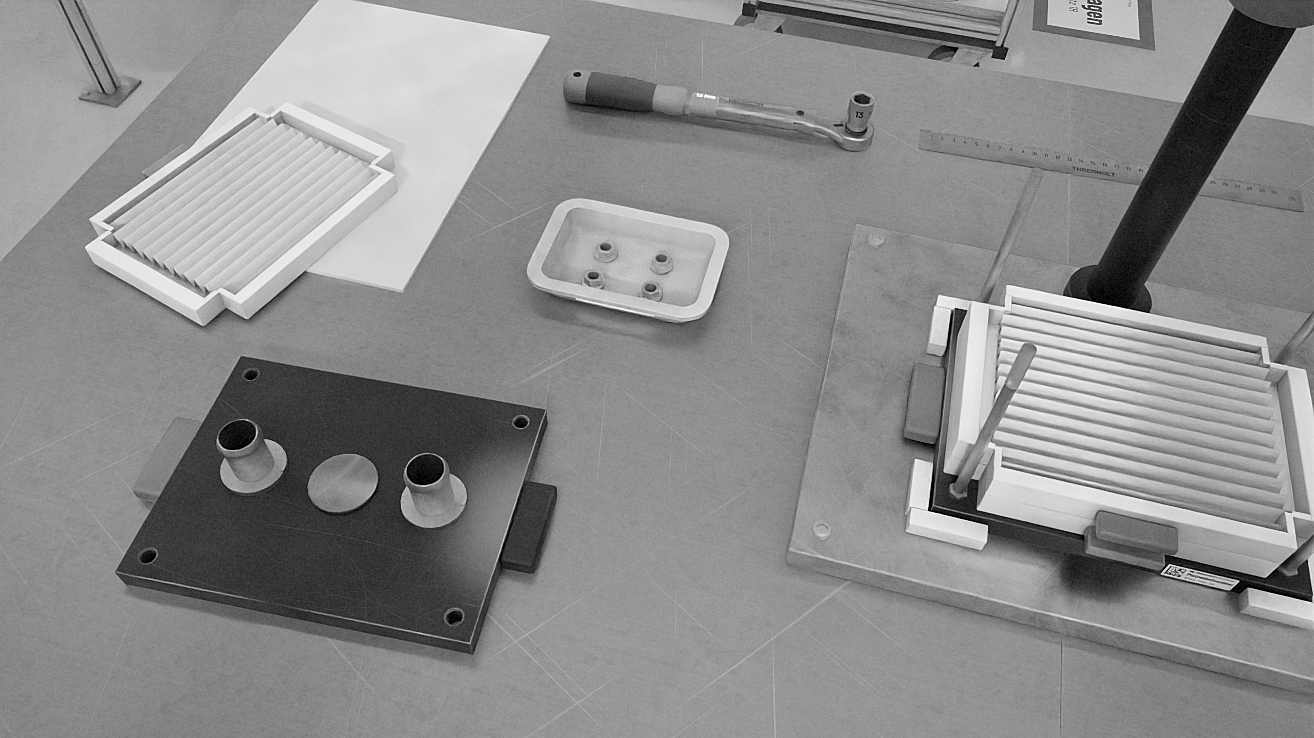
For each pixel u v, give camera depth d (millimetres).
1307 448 603
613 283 769
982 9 2193
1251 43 554
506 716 564
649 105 888
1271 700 580
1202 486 594
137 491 634
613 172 852
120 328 733
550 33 976
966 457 611
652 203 829
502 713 565
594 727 561
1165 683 585
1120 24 2614
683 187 842
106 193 822
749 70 946
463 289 765
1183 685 584
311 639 589
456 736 557
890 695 577
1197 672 589
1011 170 865
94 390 698
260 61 938
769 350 734
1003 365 642
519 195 831
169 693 568
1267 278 792
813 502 632
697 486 661
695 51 963
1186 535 577
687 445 681
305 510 625
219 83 916
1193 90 598
